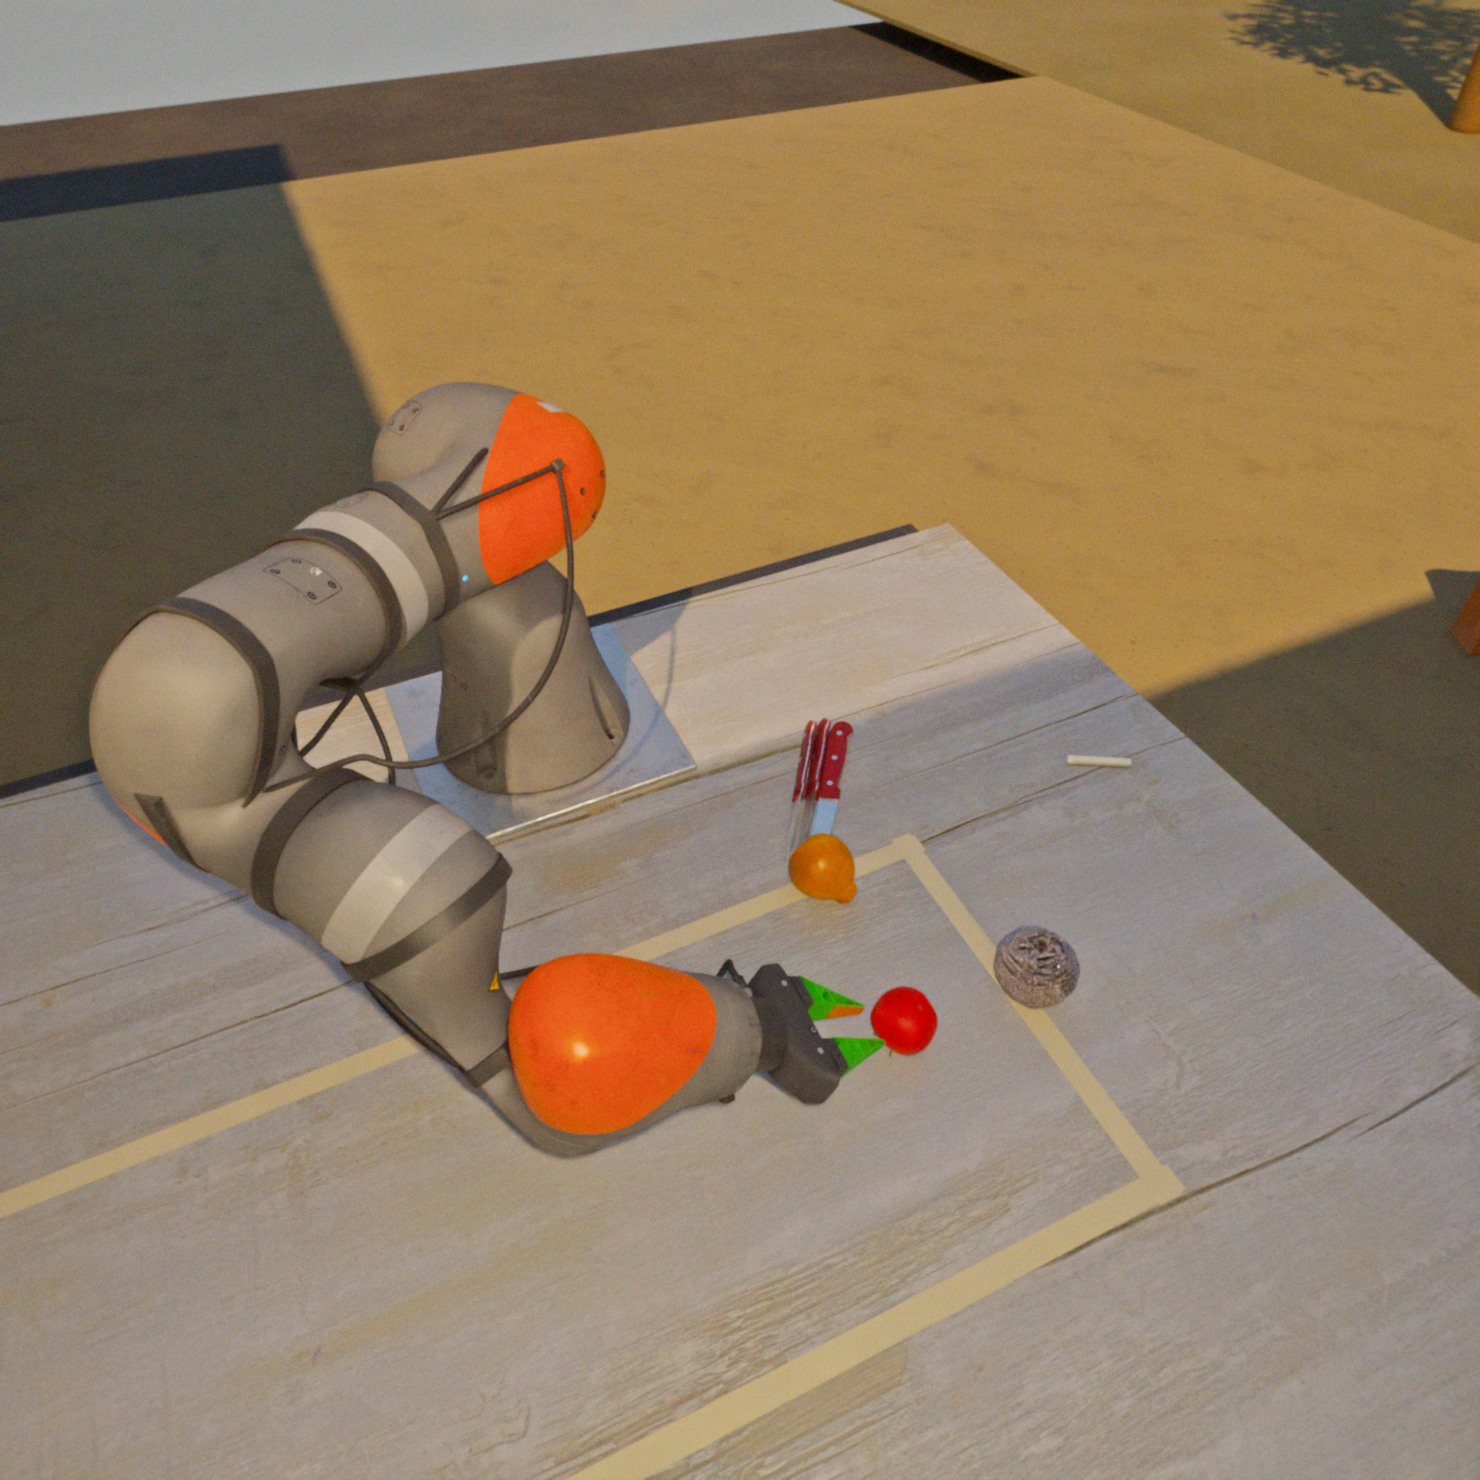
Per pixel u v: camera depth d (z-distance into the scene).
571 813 1.268
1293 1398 0.826
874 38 8.534
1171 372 3.889
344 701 0.938
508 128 6.896
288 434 3.650
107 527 3.253
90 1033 1.067
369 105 7.331
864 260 4.691
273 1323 0.874
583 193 5.372
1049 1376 0.839
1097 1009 1.071
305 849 0.775
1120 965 1.107
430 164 5.739
